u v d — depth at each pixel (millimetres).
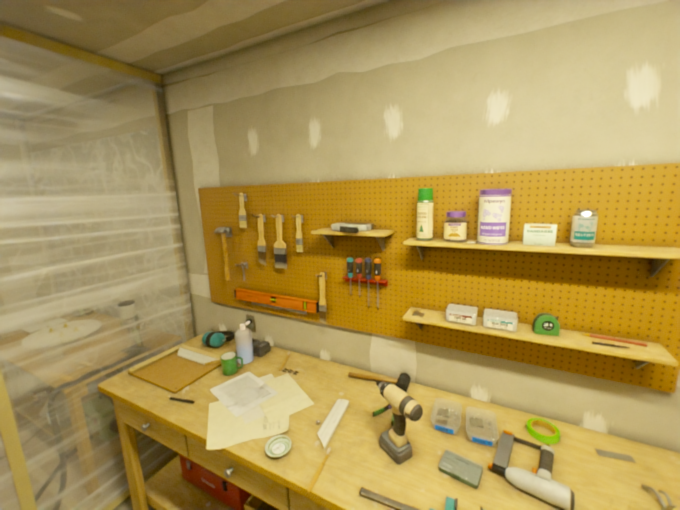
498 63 1135
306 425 1268
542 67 1079
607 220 1054
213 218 1951
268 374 1635
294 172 1635
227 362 1614
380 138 1388
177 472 1875
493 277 1253
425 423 1259
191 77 1850
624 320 1082
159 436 1430
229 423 1292
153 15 1322
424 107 1279
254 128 1704
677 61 931
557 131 1092
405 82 1296
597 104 1031
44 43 1473
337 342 1707
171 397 1454
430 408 1344
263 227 1773
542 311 1194
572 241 1045
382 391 1108
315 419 1300
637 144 1004
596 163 1059
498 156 1188
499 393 1350
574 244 1039
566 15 1026
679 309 1011
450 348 1390
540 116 1106
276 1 1249
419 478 1022
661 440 1116
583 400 1206
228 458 1205
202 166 1945
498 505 929
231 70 1704
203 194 1954
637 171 997
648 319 1052
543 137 1113
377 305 1486
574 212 1092
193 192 2029
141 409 1421
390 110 1345
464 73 1191
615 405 1161
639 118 991
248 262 1879
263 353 1816
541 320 1122
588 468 1042
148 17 1336
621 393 1145
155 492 1754
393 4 1262
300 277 1714
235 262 1932
